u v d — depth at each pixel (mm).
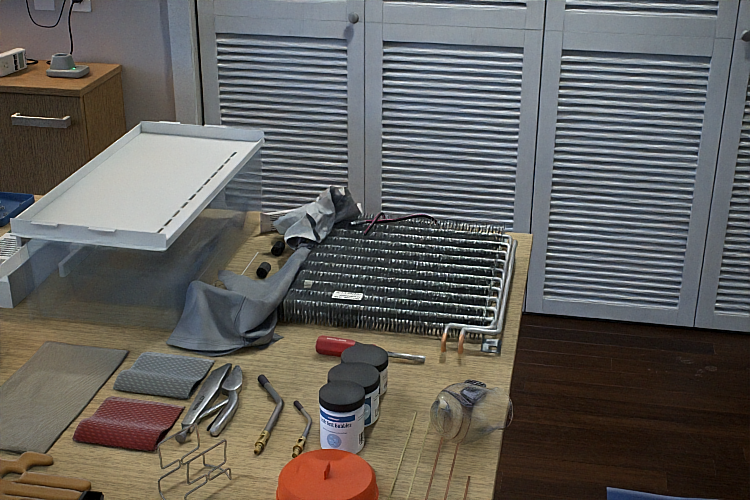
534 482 2768
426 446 1522
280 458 1494
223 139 2239
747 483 2767
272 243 2172
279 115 3499
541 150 3372
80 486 1422
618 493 2724
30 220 1765
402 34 3309
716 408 3093
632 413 3067
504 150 3406
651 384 3212
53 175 3356
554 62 3253
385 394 1648
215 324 1795
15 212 2282
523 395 3153
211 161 2115
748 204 3329
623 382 3222
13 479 1448
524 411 3075
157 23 3417
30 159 3349
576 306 3564
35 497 1405
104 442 1515
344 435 1480
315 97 3463
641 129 3287
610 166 3356
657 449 2905
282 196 3616
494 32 3252
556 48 3235
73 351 1755
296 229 2089
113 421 1559
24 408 1600
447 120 3411
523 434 2968
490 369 1718
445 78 3342
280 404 1601
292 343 1794
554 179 3405
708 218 3357
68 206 1888
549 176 3401
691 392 3172
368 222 2128
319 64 3403
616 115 3297
